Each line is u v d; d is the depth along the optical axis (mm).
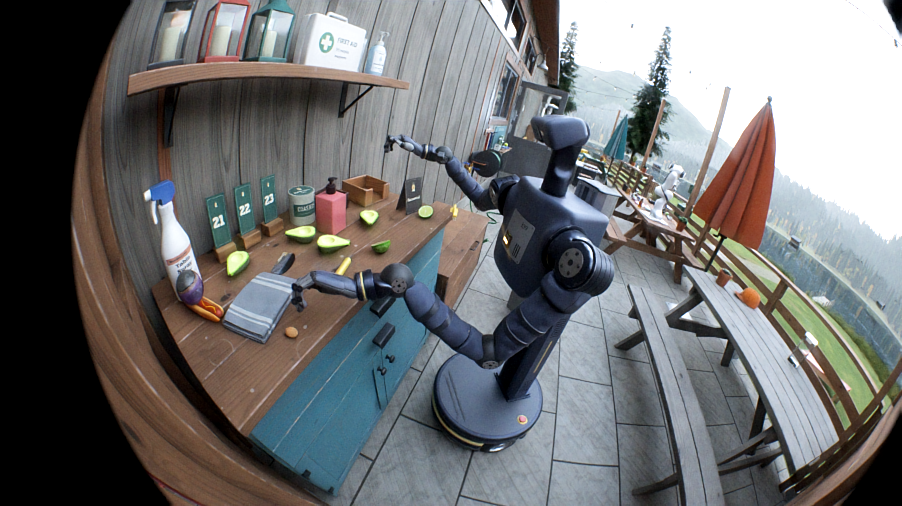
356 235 807
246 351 311
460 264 1675
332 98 875
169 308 235
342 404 584
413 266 951
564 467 964
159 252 268
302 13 523
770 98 1549
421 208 1060
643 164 6381
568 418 1260
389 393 996
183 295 244
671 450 1043
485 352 605
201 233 436
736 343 1011
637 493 780
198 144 362
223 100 401
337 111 936
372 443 857
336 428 561
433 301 538
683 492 515
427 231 969
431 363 1414
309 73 492
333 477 519
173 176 296
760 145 1678
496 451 998
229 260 435
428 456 895
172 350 275
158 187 194
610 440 1134
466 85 2275
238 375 261
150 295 220
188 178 354
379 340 746
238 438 360
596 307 2363
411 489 714
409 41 1193
